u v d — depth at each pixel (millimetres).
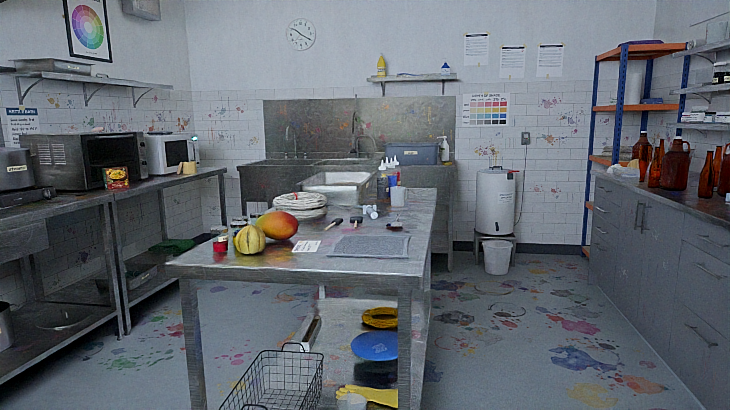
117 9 3653
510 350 2601
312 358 2160
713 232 1896
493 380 2309
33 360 2199
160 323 3021
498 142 4272
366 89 4396
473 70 4198
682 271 2140
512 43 4097
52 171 2726
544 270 3927
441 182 3765
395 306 2737
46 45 3017
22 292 2872
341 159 4490
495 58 4145
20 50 2835
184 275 1338
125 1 3687
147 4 4007
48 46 3032
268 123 4628
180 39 4511
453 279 3746
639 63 3949
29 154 2408
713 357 1880
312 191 2186
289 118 4580
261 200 4077
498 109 4215
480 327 2890
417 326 2472
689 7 3310
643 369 2387
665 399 2134
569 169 4205
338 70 4414
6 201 2225
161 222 4181
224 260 1359
